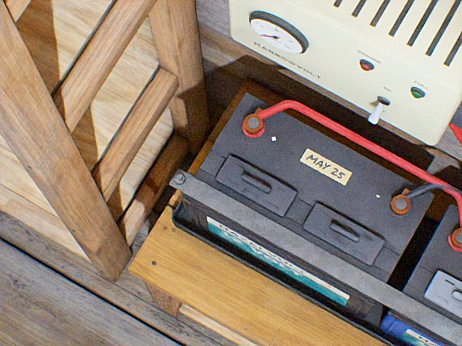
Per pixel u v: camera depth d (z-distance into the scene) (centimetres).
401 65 117.5
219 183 169.7
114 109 190.2
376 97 129.2
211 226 181.1
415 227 168.0
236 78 201.7
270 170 170.4
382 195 169.2
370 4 118.5
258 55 185.3
